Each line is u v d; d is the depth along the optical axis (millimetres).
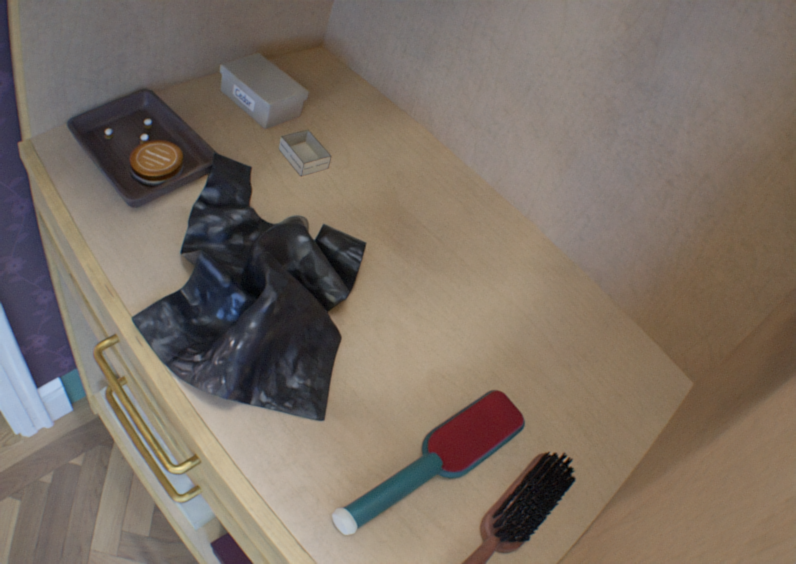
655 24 611
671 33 602
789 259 605
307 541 532
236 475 554
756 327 670
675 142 666
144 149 750
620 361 773
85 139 765
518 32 761
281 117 877
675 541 341
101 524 1259
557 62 740
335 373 653
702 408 607
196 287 653
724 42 556
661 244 743
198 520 1182
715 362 745
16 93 687
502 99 835
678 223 711
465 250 820
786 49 501
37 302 1079
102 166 709
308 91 873
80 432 1382
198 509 1197
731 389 549
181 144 804
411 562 544
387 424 631
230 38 895
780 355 466
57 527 1215
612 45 669
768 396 410
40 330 1141
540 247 867
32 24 615
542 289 815
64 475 1300
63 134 764
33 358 1182
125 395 639
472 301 767
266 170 817
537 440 665
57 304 1131
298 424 605
